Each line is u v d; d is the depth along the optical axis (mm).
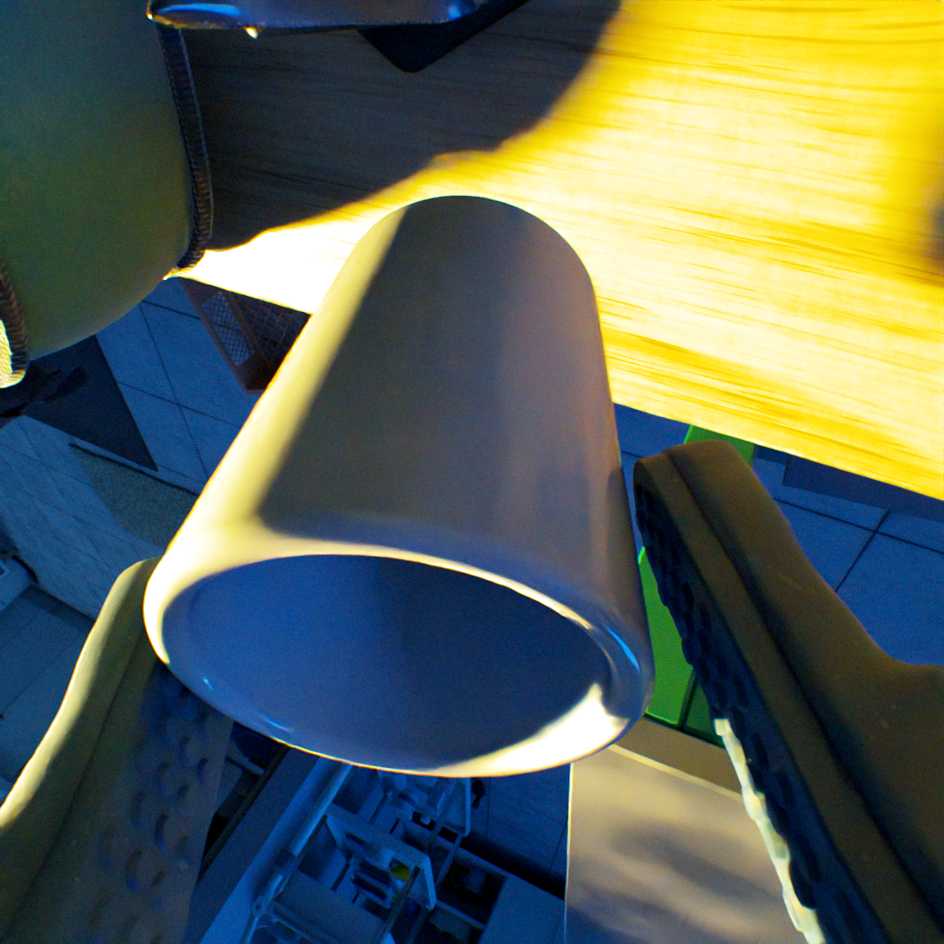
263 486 51
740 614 56
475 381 59
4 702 3479
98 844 52
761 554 60
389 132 134
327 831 2372
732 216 115
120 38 119
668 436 1152
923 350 115
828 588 57
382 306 69
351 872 2815
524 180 128
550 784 2392
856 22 92
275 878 1590
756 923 271
